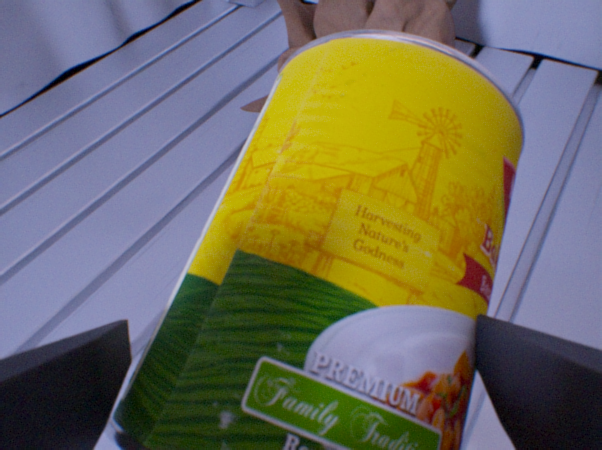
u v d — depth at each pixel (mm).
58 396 73
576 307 267
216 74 459
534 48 453
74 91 451
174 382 81
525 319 264
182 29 528
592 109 409
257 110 369
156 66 475
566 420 67
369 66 103
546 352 71
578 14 413
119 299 287
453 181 94
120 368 93
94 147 398
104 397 85
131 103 432
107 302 286
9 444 63
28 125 416
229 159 377
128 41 1158
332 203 89
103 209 340
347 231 86
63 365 74
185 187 352
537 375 73
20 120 422
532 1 425
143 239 326
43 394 69
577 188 330
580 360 65
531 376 75
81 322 277
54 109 432
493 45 465
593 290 274
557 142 364
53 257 312
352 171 91
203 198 343
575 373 65
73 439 77
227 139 389
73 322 278
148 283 294
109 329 89
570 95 404
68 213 339
